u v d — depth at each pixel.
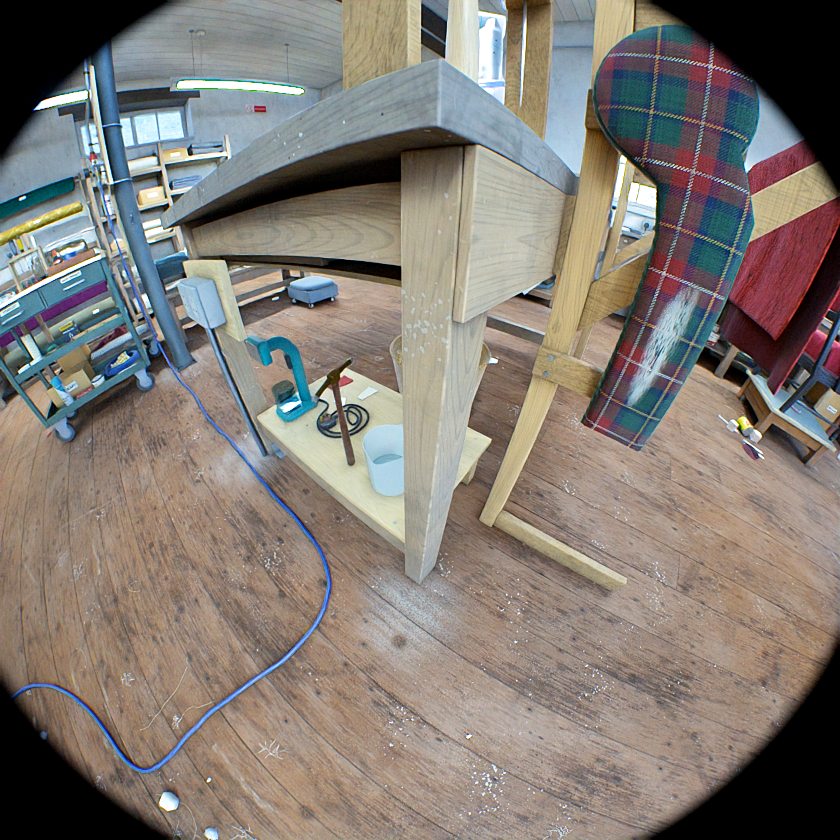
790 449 0.942
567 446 1.034
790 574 0.455
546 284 2.384
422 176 0.143
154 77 1.121
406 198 0.159
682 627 0.477
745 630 0.397
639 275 0.275
